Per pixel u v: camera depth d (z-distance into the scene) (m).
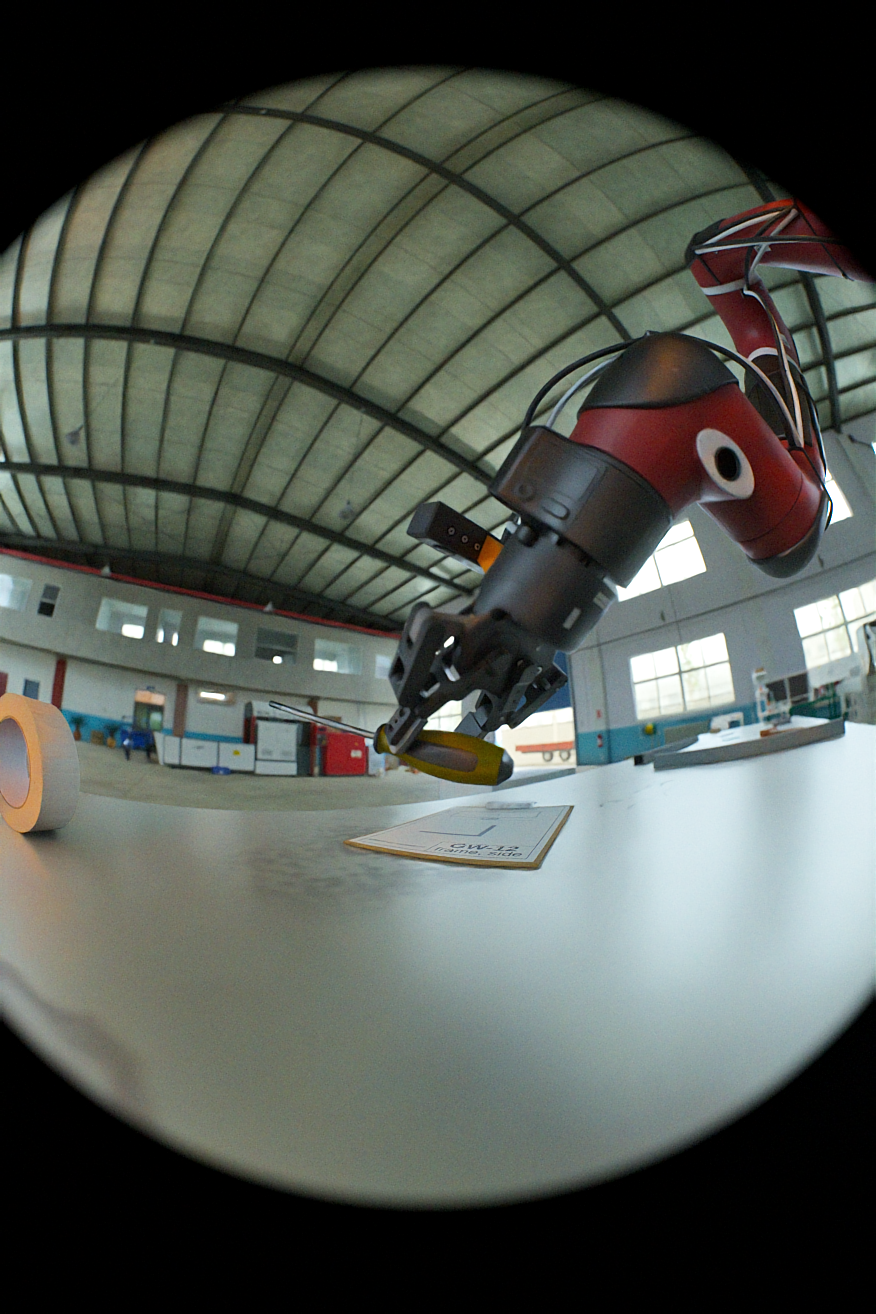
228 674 13.610
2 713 0.142
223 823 0.381
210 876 0.202
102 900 0.106
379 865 0.289
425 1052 0.061
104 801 0.322
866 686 2.212
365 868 0.278
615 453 0.152
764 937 0.065
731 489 0.134
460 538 0.245
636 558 0.170
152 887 0.151
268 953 0.118
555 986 0.094
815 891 0.069
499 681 0.231
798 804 0.201
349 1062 0.053
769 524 0.145
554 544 0.176
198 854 0.244
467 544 0.250
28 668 8.422
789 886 0.091
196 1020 0.053
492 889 0.223
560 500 0.171
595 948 0.118
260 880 0.218
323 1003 0.086
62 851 0.135
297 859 0.286
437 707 0.223
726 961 0.066
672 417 0.132
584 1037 0.057
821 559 5.534
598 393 0.156
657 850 0.239
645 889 0.171
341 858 0.304
